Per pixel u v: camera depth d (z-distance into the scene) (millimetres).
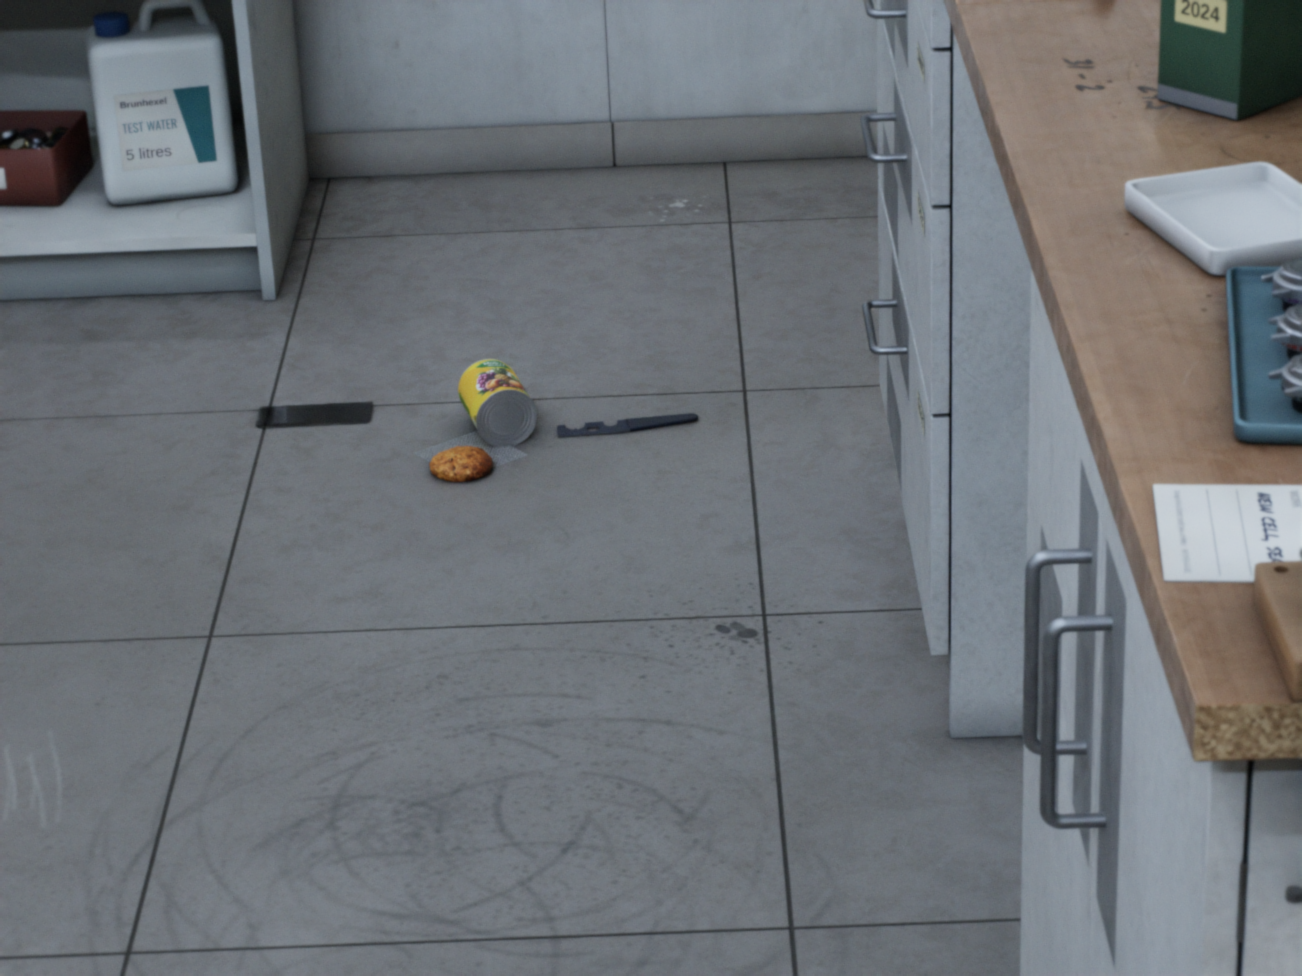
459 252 4286
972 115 2737
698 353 3925
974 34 2231
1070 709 1898
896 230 3216
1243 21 2002
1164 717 1522
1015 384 2853
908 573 3345
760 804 2922
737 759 3000
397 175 4587
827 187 4467
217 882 2835
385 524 3507
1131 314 1740
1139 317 1735
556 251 4274
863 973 2662
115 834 2918
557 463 3639
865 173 4515
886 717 3063
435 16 4487
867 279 4133
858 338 3949
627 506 3525
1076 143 2007
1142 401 1630
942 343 2836
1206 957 1440
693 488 3562
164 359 3977
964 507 2908
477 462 3605
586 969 2684
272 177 4162
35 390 3901
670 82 4534
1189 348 1692
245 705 3136
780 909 2758
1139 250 1829
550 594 3333
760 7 4485
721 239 4291
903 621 3245
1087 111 2064
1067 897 1952
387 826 2912
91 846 2901
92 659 3239
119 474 3659
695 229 4331
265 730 3088
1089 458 1764
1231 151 1981
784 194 4447
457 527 3493
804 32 4503
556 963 2694
